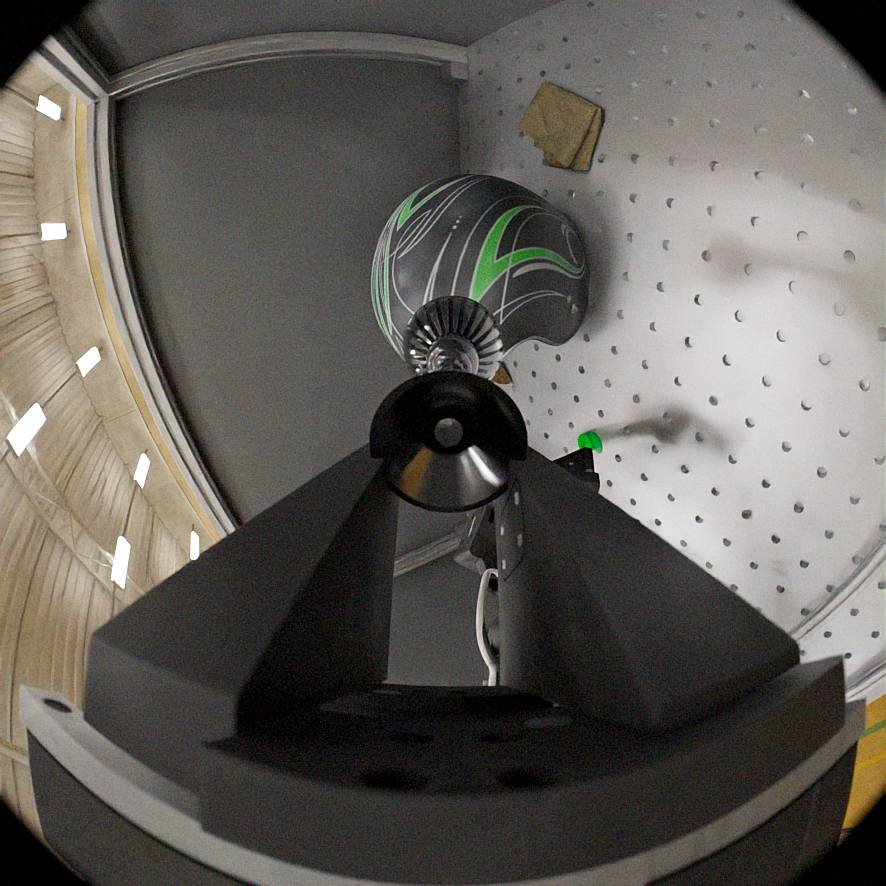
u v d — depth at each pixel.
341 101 0.361
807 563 0.223
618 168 0.287
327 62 0.303
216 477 0.607
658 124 0.213
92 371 6.388
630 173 0.278
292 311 0.534
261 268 0.468
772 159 0.134
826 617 0.177
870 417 0.138
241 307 0.483
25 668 1.708
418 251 0.314
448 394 0.079
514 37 0.264
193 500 10.211
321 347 0.596
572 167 0.334
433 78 0.389
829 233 0.122
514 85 0.327
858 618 0.143
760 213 0.177
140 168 0.266
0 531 2.311
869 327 0.119
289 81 0.301
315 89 0.329
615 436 0.459
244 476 0.641
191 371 0.487
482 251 0.301
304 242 0.480
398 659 0.799
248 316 0.498
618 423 0.447
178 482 9.595
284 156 0.381
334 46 0.267
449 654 0.809
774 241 0.178
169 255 0.373
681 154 0.214
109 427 7.397
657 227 0.286
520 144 0.387
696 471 0.350
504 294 0.323
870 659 0.111
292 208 0.438
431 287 0.322
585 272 0.387
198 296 0.434
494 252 0.303
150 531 8.473
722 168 0.185
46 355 4.543
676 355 0.332
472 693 0.057
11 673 1.304
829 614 0.174
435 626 0.879
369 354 0.652
